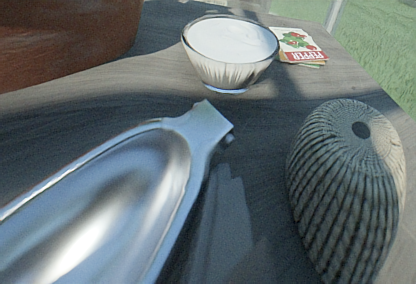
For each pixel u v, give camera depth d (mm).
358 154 70
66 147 85
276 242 73
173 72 153
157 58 159
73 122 93
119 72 126
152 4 264
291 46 288
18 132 89
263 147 115
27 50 96
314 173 68
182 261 66
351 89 234
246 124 132
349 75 270
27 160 82
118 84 116
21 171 79
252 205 80
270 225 76
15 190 75
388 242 57
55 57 105
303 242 70
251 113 147
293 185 76
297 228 78
